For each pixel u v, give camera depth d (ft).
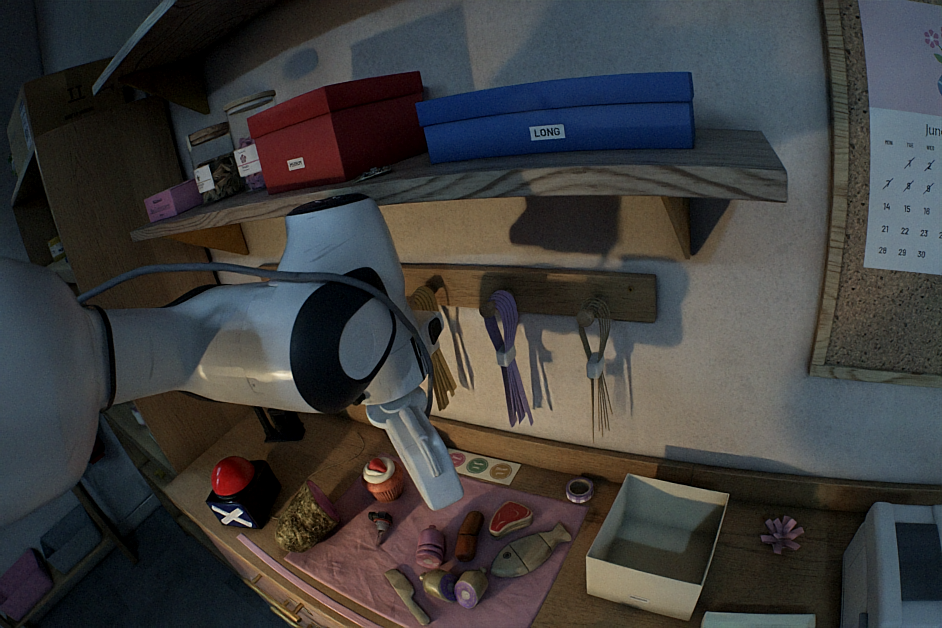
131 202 2.630
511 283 2.083
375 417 1.481
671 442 2.160
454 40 1.676
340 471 2.844
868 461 1.635
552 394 2.368
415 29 1.717
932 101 0.885
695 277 1.722
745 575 1.680
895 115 0.995
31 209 3.679
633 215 1.728
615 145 1.156
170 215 2.287
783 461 1.886
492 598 1.905
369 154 1.540
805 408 1.714
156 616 4.556
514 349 2.145
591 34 1.437
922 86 0.884
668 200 1.067
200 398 1.098
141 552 5.645
